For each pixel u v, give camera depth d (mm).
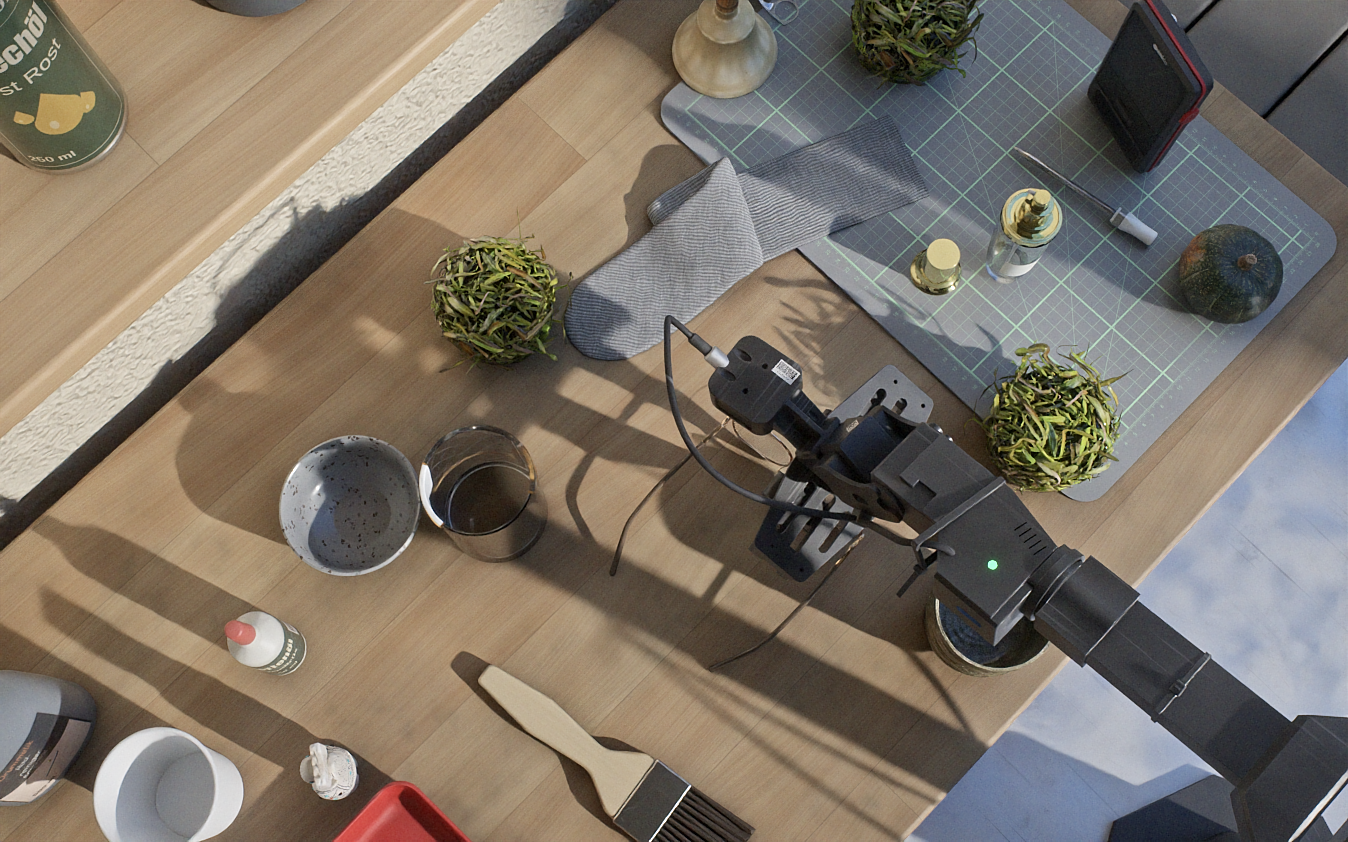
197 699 1056
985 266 1134
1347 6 1379
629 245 1145
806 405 931
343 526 1081
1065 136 1163
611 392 1114
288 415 1111
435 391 1115
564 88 1181
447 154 1167
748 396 917
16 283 671
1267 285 1080
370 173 1156
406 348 1124
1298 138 1344
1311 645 1183
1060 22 1189
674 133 1166
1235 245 1084
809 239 1138
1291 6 1380
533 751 1045
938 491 837
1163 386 1108
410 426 1108
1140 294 1127
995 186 1152
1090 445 1038
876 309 1126
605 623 1068
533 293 1068
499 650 1064
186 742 999
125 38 704
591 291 1132
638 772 1028
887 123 1164
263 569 1080
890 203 1146
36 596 1077
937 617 976
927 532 823
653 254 1136
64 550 1085
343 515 1083
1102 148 1160
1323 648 1183
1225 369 1114
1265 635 1186
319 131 691
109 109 671
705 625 1067
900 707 1051
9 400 657
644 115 1174
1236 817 766
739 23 1126
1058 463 1031
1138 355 1115
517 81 1233
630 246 1142
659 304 1129
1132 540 1081
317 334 1128
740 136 1165
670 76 1183
